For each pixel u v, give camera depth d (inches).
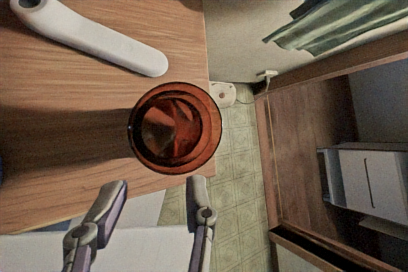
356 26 15.70
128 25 11.56
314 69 39.94
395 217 48.00
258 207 50.45
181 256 15.11
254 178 51.29
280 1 18.11
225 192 46.13
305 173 62.25
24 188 8.26
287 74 45.69
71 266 3.19
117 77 10.79
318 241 44.39
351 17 14.53
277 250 48.37
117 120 10.45
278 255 48.10
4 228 7.80
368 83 77.29
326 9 13.22
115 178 9.98
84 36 9.61
